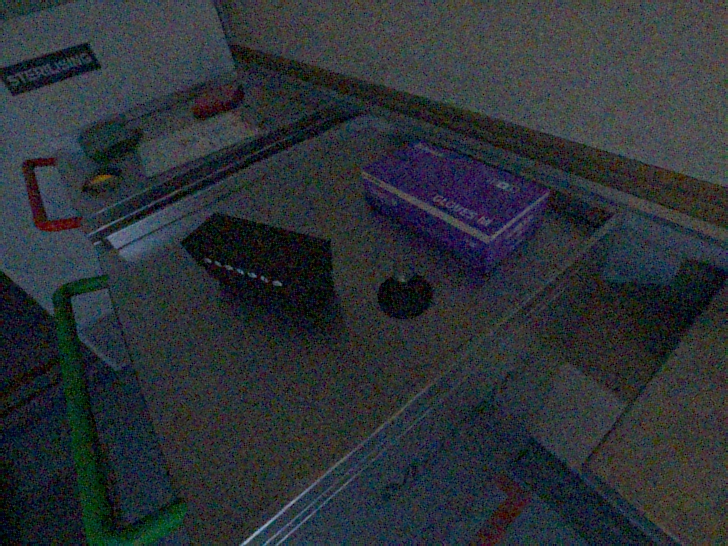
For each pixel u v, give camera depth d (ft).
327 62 3.180
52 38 3.328
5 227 3.775
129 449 4.536
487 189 1.647
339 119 3.374
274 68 3.956
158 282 1.843
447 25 2.082
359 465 1.130
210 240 1.570
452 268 1.633
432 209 1.629
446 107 2.378
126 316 1.705
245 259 1.449
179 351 1.519
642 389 1.347
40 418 5.019
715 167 1.462
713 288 1.629
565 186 1.982
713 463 1.152
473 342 1.247
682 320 1.818
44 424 4.947
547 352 1.954
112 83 3.754
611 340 2.320
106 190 2.637
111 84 3.753
